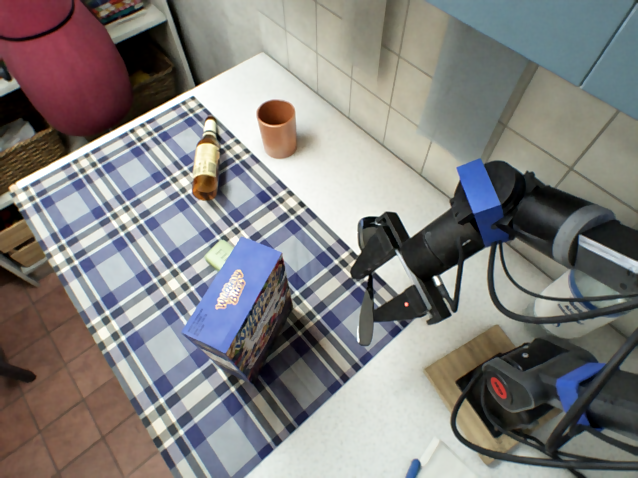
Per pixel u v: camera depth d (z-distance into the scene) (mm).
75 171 836
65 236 758
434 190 799
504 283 698
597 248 309
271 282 511
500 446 561
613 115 467
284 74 980
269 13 903
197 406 605
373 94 785
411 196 793
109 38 924
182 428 590
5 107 1417
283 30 899
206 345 457
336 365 632
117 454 1374
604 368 262
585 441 575
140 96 1435
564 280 546
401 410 599
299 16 823
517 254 726
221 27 1153
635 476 553
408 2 596
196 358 641
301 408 601
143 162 846
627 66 165
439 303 470
